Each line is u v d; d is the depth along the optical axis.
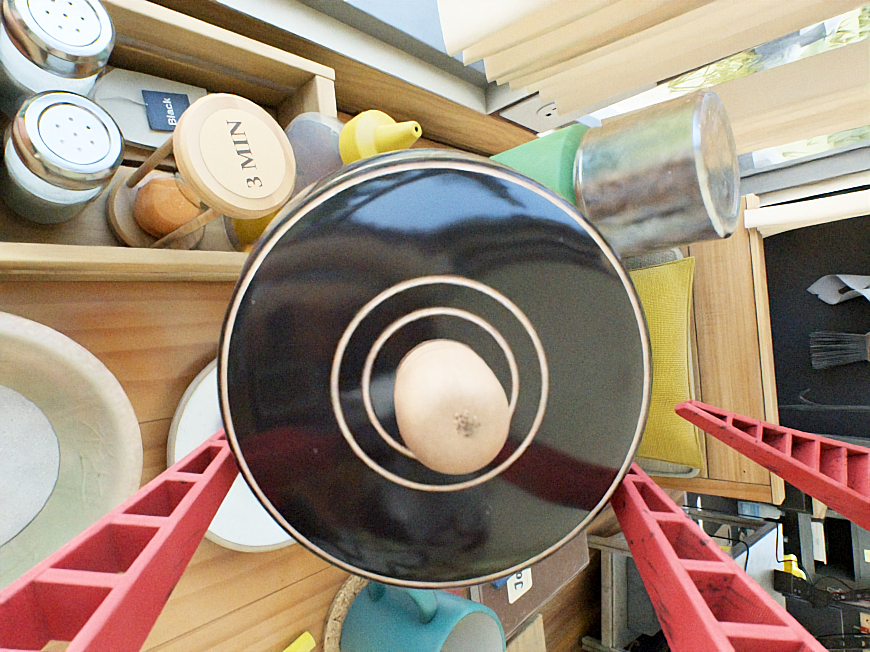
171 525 0.083
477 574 0.100
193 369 0.314
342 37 0.338
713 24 0.276
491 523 0.097
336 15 0.331
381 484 0.094
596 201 0.236
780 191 0.941
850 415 0.900
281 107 0.355
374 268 0.092
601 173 0.232
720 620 0.087
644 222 0.229
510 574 0.102
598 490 0.100
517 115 0.453
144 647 0.285
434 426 0.062
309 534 0.098
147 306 0.298
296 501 0.096
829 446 0.182
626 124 0.231
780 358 0.969
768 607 0.078
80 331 0.273
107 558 0.083
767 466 0.179
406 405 0.066
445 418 0.062
